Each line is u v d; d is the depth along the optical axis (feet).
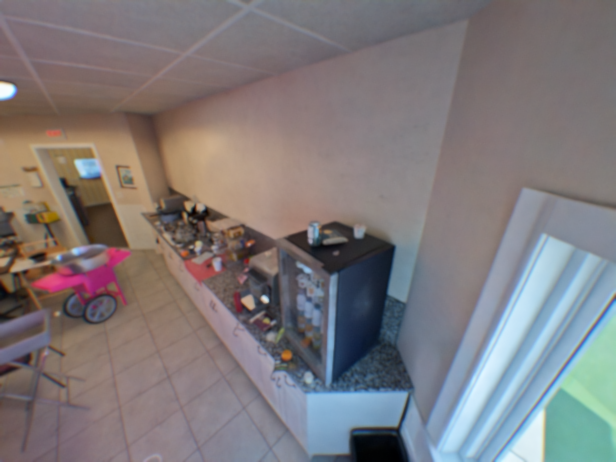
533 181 1.843
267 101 5.464
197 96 7.411
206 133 8.429
